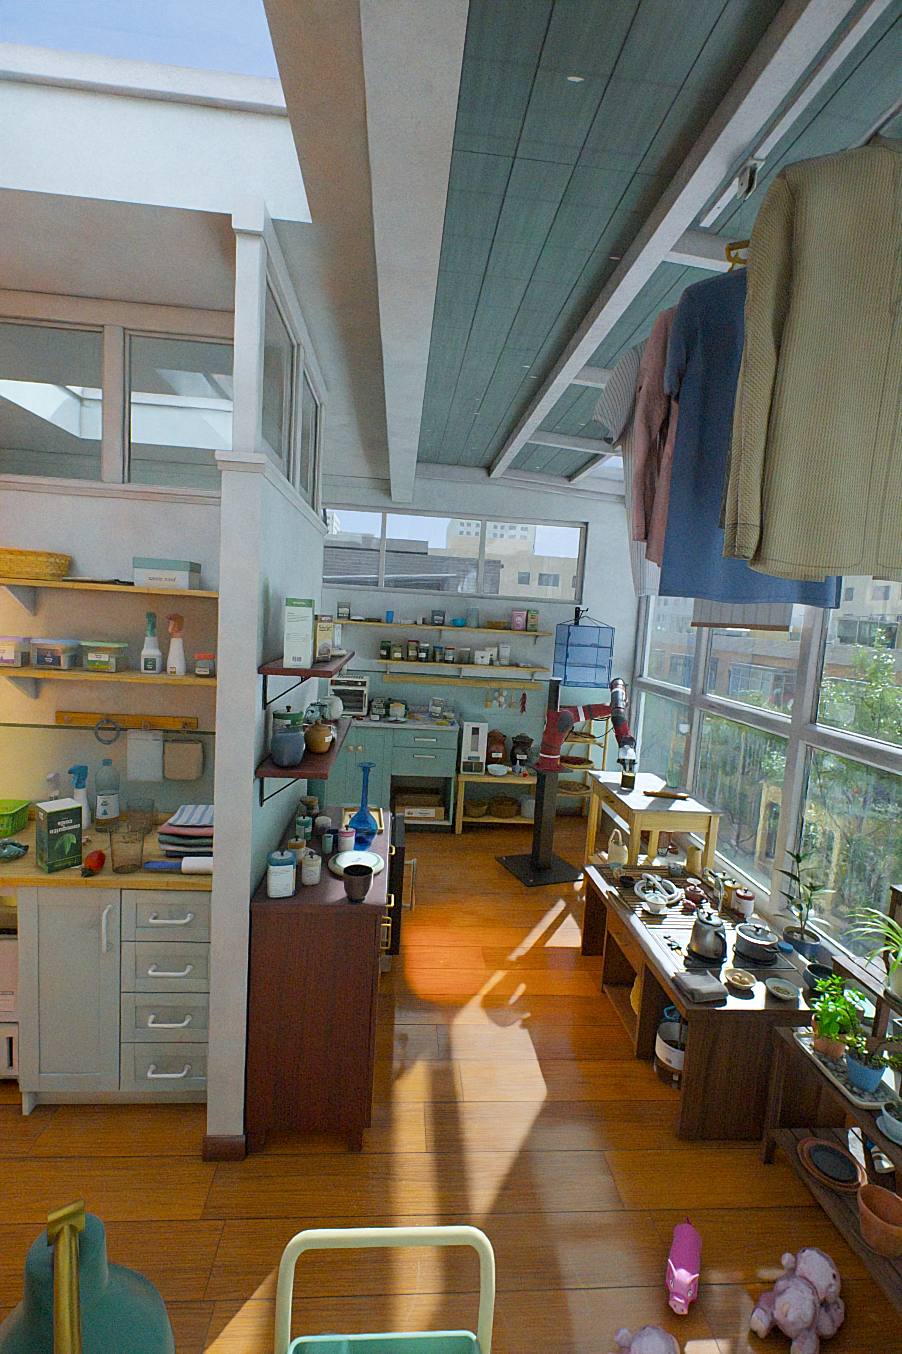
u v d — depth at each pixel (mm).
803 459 999
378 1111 2081
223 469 1650
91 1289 423
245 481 1659
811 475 1000
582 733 5213
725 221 1791
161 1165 1835
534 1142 1997
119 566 2269
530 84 1387
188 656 2324
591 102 1425
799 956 2339
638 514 1457
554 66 1338
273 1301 1495
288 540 2117
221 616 1693
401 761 4623
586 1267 1619
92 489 2220
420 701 5179
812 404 990
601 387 2921
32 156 1609
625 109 1438
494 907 3596
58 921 1905
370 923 1840
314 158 1437
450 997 2725
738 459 1030
